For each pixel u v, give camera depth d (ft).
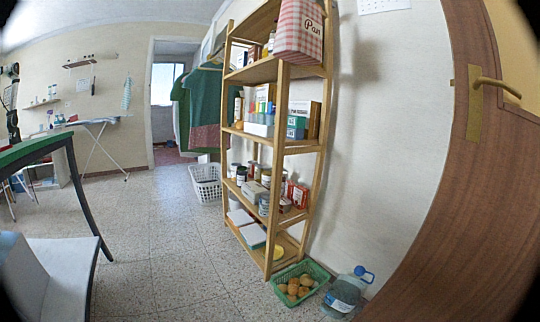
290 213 2.506
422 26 0.919
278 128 1.782
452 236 0.694
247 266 2.891
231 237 3.696
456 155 0.710
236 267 2.837
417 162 1.363
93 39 3.561
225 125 3.363
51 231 1.640
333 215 2.449
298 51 1.238
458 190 0.696
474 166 0.575
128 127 6.162
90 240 1.677
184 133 4.072
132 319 1.182
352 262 2.127
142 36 5.140
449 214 0.749
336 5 1.750
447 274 0.640
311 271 2.633
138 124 6.436
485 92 0.404
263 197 2.362
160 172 7.076
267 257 2.323
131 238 2.914
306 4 1.109
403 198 1.520
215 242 3.460
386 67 1.484
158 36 5.584
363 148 1.951
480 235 0.458
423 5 0.769
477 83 0.411
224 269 2.748
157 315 1.458
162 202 4.718
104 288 1.422
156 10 4.555
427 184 1.265
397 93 1.453
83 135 4.717
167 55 10.902
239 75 2.692
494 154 0.410
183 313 1.659
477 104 0.489
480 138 0.515
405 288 0.974
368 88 1.755
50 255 0.799
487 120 0.438
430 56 0.988
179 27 6.015
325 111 2.155
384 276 1.631
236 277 2.597
